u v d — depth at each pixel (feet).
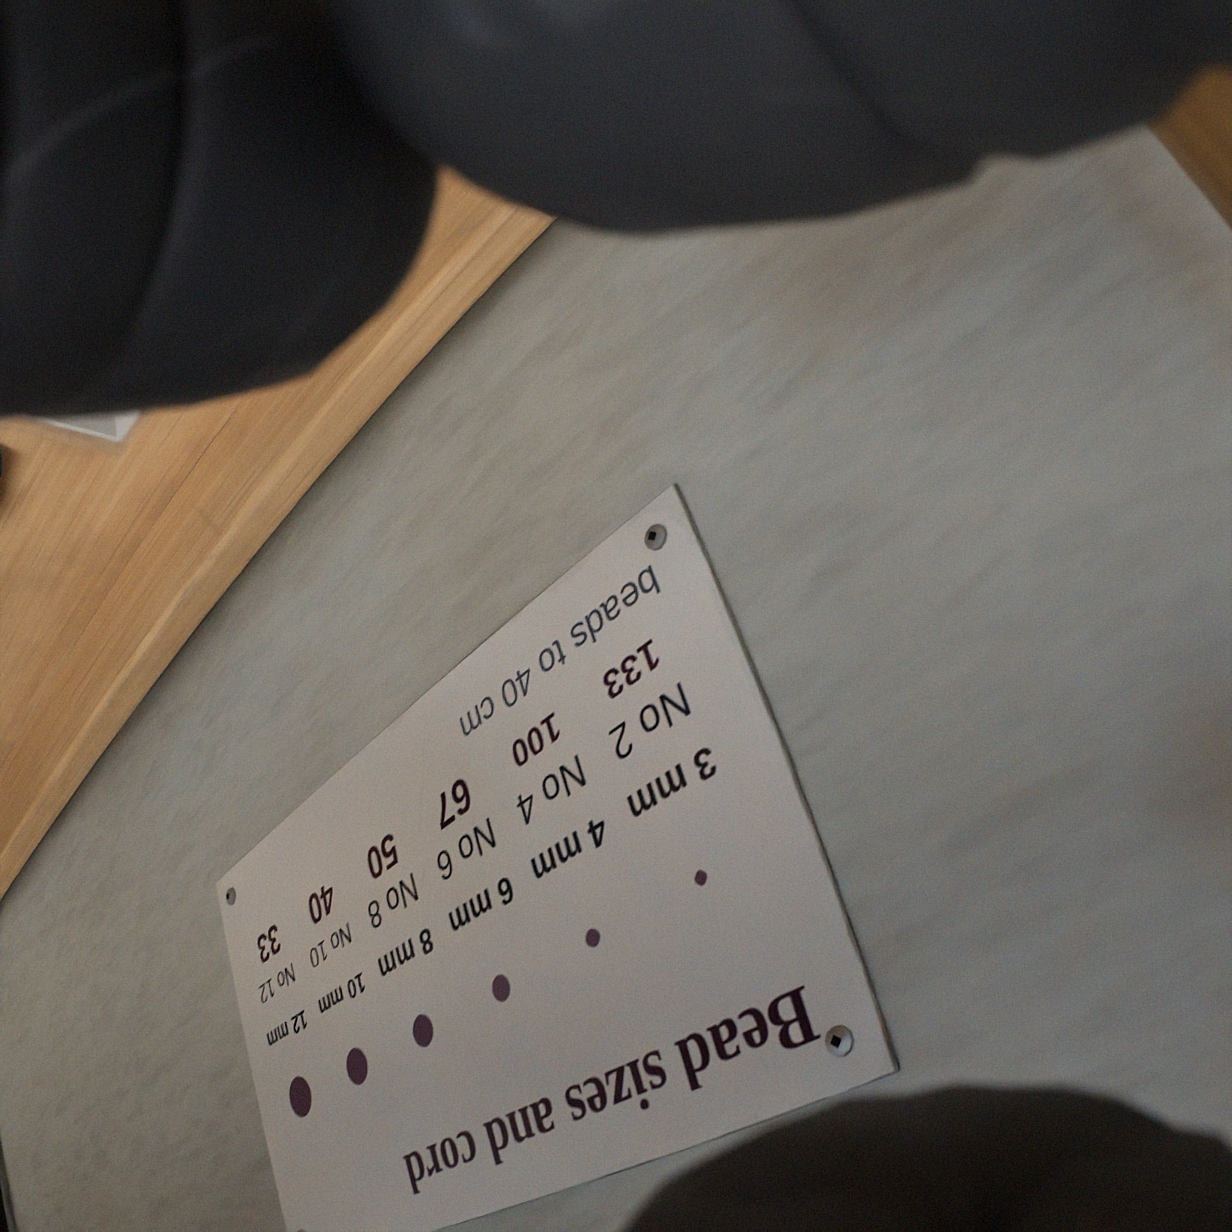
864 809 0.650
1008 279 0.565
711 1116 0.718
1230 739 0.487
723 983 0.715
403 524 0.993
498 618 0.894
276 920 1.115
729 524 0.726
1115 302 0.518
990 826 0.589
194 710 1.283
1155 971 0.516
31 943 1.692
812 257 0.669
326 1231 1.041
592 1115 0.795
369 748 1.006
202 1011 1.244
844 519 0.659
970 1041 0.594
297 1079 1.081
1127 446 0.521
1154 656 0.517
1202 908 0.498
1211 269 0.477
